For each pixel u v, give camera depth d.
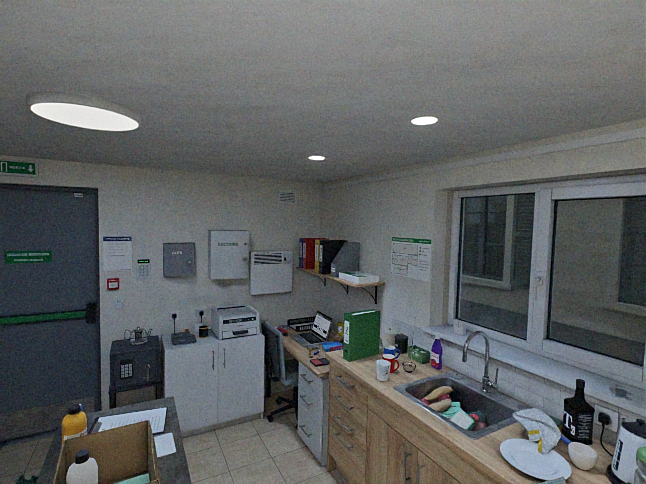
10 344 2.750
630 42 0.826
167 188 3.065
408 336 2.578
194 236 3.200
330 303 3.629
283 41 0.856
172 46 0.893
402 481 1.808
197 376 2.856
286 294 3.676
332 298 3.591
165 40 0.864
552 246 1.862
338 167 2.737
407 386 1.966
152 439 1.190
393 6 0.710
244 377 3.052
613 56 0.894
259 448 2.770
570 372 1.691
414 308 2.530
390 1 0.694
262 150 2.155
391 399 1.821
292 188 3.643
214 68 1.016
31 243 2.773
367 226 3.037
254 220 3.466
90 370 3.022
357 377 2.101
